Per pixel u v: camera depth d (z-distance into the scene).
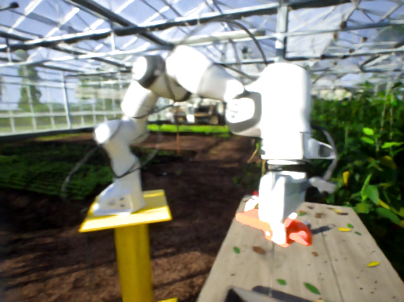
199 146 6.890
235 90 0.608
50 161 4.953
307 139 0.390
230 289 0.547
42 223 2.488
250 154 6.094
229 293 0.544
